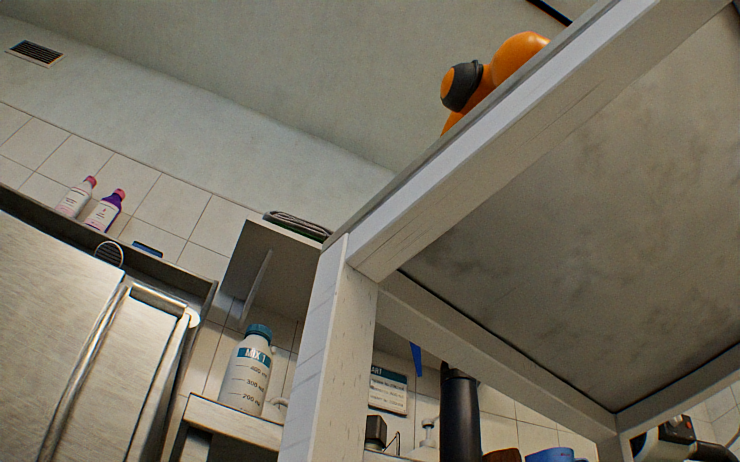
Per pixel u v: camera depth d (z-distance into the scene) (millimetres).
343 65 1928
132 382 407
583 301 389
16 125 1330
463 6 1723
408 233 310
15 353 341
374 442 887
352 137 2155
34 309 381
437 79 1944
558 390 447
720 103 258
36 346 359
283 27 1824
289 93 2025
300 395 265
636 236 339
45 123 1411
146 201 1427
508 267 368
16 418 304
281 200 1744
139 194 1431
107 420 367
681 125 274
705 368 445
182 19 1796
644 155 293
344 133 2144
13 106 1373
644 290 377
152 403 404
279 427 597
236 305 1336
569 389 466
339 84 1987
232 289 1326
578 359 445
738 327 408
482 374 410
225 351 1215
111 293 443
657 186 308
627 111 274
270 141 1969
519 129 256
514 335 423
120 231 1299
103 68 1784
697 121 270
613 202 321
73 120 1494
